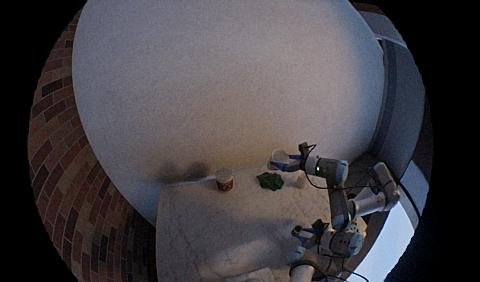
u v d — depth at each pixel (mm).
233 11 407
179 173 844
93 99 406
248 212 625
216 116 711
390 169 1282
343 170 242
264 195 709
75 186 300
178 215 616
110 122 522
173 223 570
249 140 857
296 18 458
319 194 642
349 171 1747
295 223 525
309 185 718
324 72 716
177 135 703
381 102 1376
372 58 698
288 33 522
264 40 534
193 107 649
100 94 417
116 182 726
